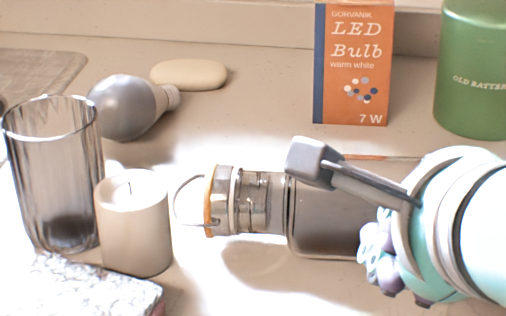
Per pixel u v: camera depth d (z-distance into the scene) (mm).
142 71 870
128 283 536
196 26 919
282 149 733
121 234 565
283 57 894
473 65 707
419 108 793
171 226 640
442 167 385
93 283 536
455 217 339
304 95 819
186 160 720
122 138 724
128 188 584
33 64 884
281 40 910
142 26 931
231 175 587
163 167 711
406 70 863
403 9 872
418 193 385
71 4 932
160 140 750
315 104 761
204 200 577
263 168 708
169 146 741
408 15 869
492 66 701
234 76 857
